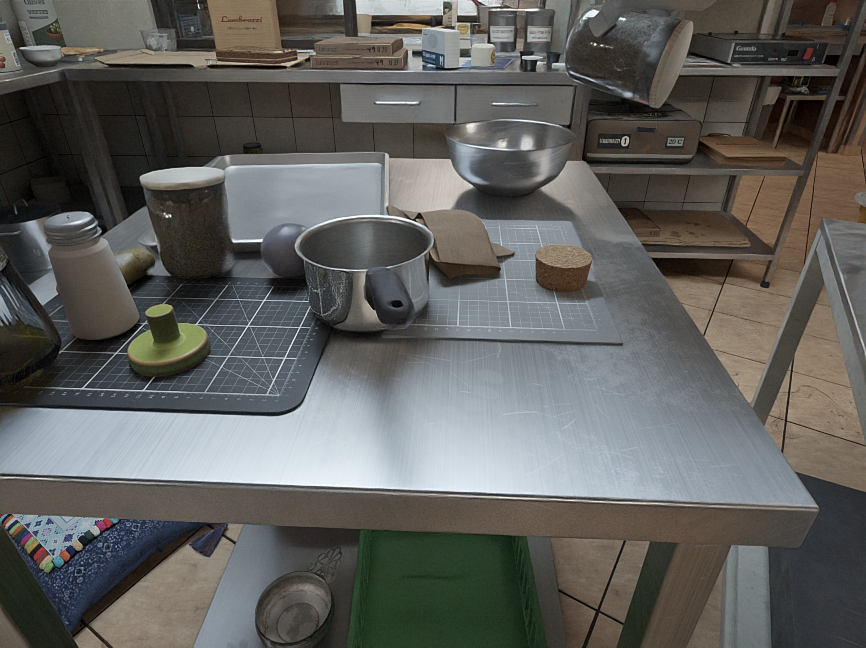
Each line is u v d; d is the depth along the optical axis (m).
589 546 1.327
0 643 0.527
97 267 0.469
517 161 0.768
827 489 1.068
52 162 2.830
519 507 0.354
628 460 0.376
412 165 0.993
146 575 1.261
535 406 0.425
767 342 2.087
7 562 0.499
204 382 0.446
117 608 1.194
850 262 0.831
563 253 0.589
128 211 2.580
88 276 0.466
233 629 0.961
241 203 0.813
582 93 1.970
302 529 1.138
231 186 0.882
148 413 0.417
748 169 2.200
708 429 0.403
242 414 0.417
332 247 0.568
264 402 0.425
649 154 2.217
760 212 3.284
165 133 2.792
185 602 1.206
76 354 0.480
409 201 0.828
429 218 0.649
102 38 2.578
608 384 0.448
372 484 0.358
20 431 0.400
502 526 0.364
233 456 0.379
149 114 2.679
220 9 2.336
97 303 0.478
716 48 2.178
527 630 0.936
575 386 0.446
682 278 2.543
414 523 0.367
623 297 0.573
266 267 0.634
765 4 2.376
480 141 0.927
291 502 0.362
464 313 0.540
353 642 0.825
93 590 1.163
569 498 0.350
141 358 0.450
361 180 0.909
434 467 0.371
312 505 0.363
